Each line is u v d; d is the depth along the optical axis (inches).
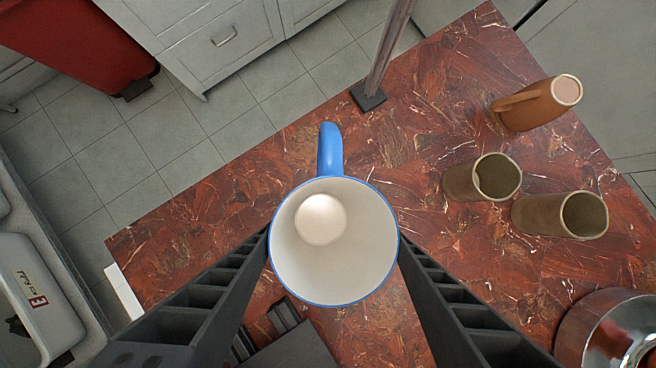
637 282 19.59
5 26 30.04
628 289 18.45
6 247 35.03
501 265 19.63
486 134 20.48
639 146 29.76
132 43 41.75
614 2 24.65
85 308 38.13
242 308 4.75
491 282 19.52
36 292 34.78
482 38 21.15
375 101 20.16
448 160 20.29
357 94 20.20
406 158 20.28
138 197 47.41
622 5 24.32
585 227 16.75
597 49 27.81
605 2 25.17
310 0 41.38
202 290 4.09
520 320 19.31
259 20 38.69
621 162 32.23
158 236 19.66
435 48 21.05
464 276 19.55
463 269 19.59
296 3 40.14
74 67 38.85
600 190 20.16
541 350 3.28
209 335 3.39
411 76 20.84
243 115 48.82
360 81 20.78
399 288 19.45
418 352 19.07
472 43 21.11
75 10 32.76
